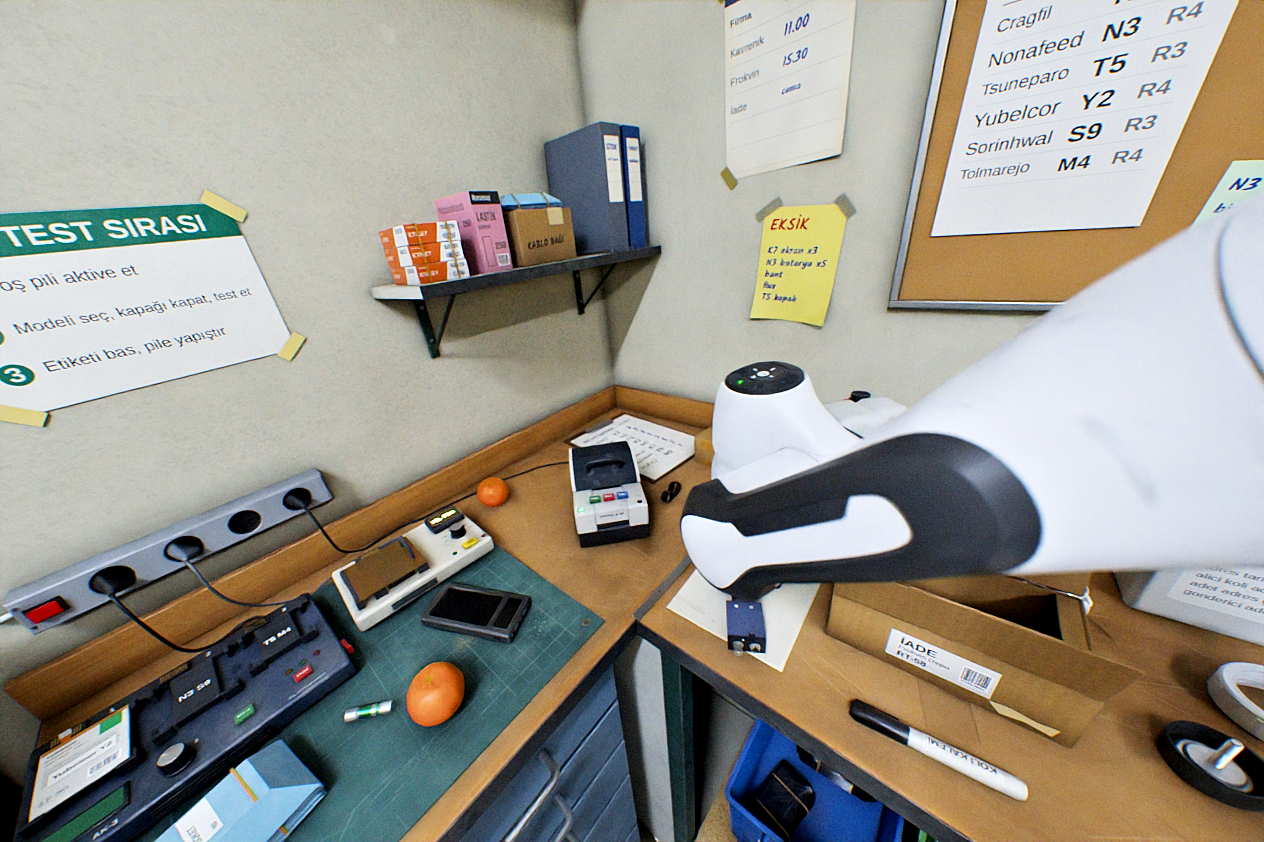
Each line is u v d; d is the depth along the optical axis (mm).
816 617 532
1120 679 320
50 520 505
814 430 328
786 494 222
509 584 640
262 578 664
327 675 499
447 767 421
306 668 504
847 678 459
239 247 576
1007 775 355
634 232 906
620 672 734
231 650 543
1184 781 349
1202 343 105
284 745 435
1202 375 105
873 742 402
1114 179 496
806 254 767
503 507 839
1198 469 109
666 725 694
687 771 730
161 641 588
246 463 638
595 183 830
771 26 669
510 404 990
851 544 193
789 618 534
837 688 451
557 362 1072
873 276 712
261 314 610
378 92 657
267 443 652
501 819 467
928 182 610
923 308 683
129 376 527
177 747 423
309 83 593
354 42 620
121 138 481
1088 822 334
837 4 607
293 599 612
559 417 1084
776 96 701
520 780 478
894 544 174
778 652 494
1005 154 547
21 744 528
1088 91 485
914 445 160
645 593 599
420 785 410
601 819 668
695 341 1007
